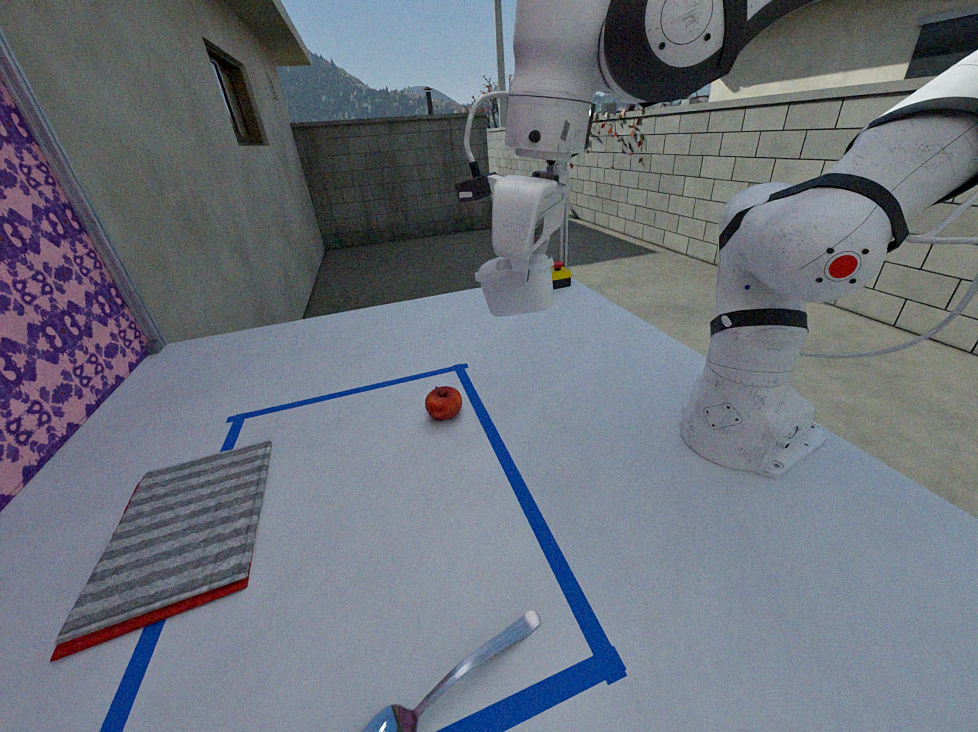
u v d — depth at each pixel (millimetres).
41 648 423
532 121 382
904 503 513
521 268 451
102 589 463
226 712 365
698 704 349
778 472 560
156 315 1323
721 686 360
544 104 372
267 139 3466
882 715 334
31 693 387
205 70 2264
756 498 536
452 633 414
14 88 786
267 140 3470
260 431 734
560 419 710
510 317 1118
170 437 735
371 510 560
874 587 425
